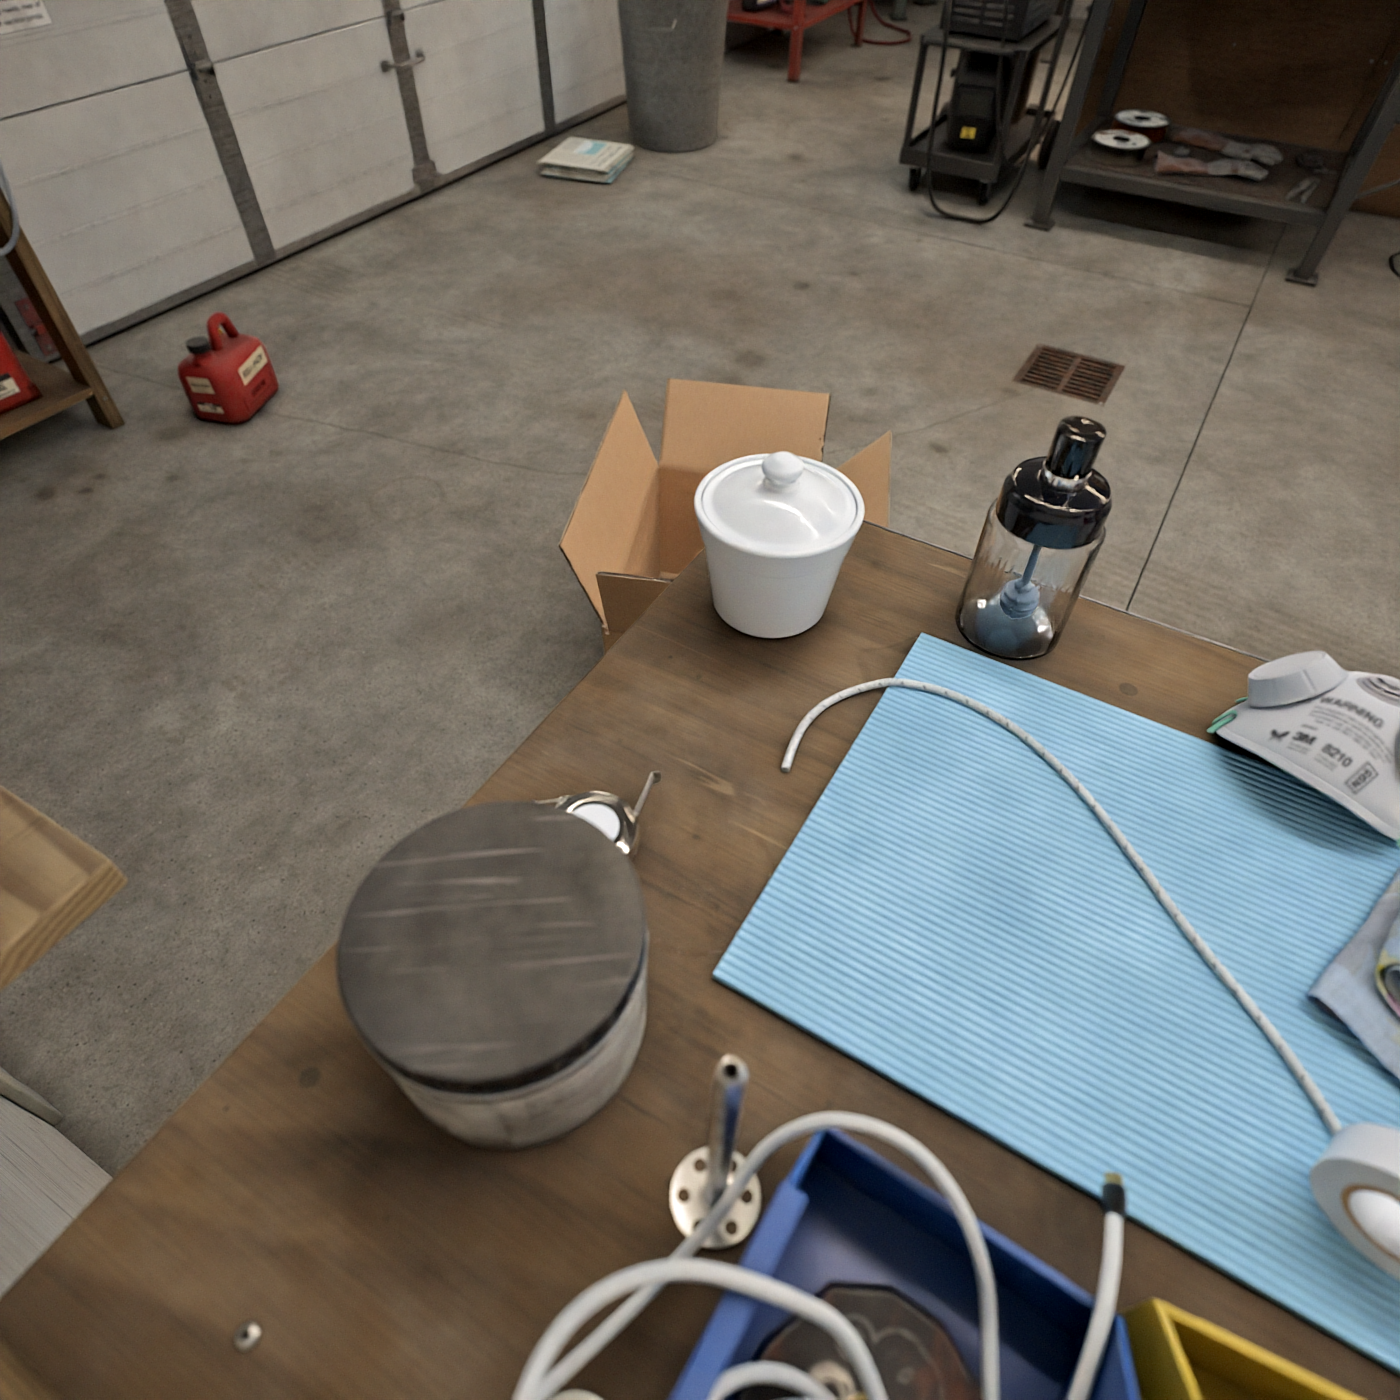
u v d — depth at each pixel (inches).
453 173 136.49
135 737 64.84
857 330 108.09
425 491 85.20
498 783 19.01
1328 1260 13.31
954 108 130.48
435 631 72.58
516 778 19.10
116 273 101.17
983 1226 12.27
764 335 106.94
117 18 92.26
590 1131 14.45
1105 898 17.20
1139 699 20.89
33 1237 23.83
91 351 101.50
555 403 96.08
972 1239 12.07
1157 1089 14.86
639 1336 12.69
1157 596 76.70
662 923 16.90
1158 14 131.08
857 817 18.35
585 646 71.70
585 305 111.41
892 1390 11.78
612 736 19.91
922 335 107.45
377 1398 12.22
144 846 58.82
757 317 109.98
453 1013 12.18
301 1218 13.60
